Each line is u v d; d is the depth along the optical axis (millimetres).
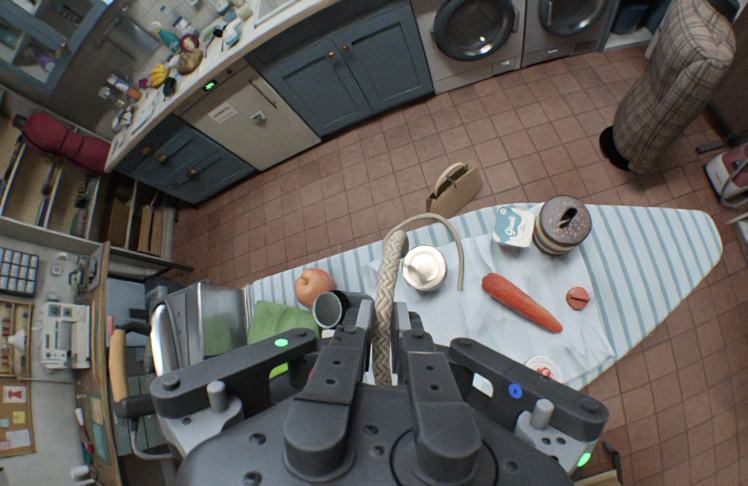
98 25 944
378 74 1372
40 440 860
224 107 1307
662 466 781
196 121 1327
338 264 567
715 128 998
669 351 920
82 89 1238
